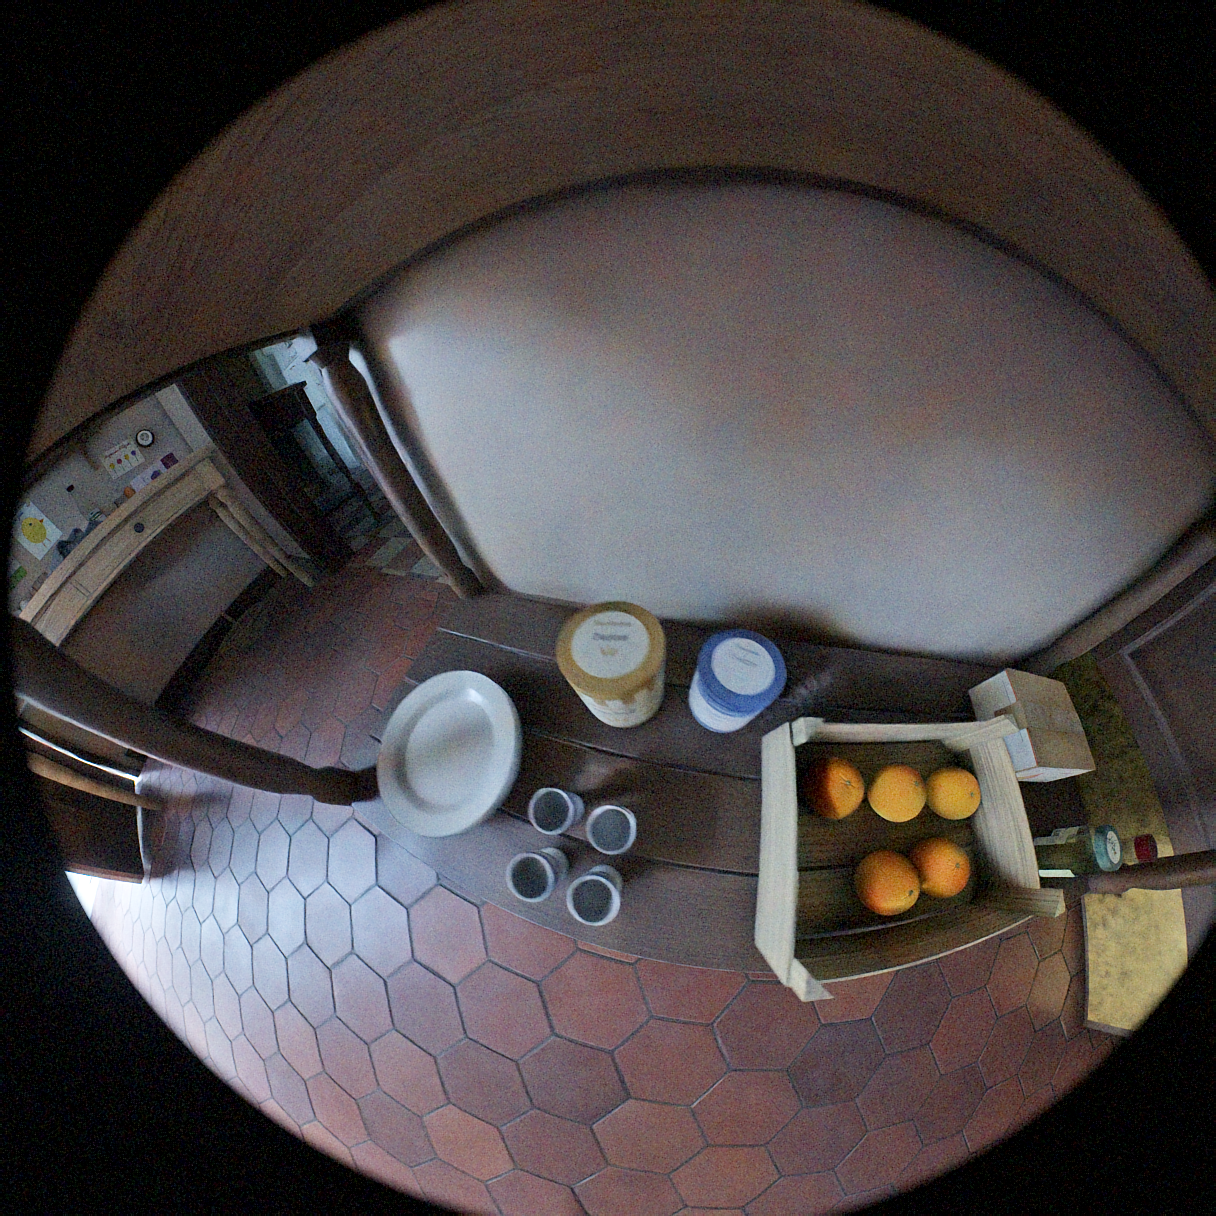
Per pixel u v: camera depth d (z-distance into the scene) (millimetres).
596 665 266
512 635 468
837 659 419
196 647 451
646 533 381
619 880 233
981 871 160
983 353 110
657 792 305
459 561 480
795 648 438
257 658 557
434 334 192
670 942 188
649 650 276
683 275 145
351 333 165
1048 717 205
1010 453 156
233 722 383
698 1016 177
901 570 319
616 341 198
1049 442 125
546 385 239
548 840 263
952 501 223
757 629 503
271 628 659
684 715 373
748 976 216
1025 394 112
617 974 226
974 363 120
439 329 188
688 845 262
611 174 69
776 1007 174
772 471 271
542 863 223
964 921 116
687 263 137
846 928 171
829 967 117
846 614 416
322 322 127
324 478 1277
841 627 445
